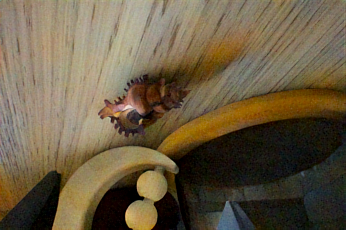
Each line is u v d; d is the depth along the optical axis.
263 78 0.193
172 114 0.217
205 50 0.163
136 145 0.255
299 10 0.146
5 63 0.151
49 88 0.173
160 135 0.244
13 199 0.336
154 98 0.163
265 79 0.195
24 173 0.276
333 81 0.208
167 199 0.344
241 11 0.142
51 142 0.230
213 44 0.160
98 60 0.158
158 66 0.169
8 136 0.214
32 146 0.232
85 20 0.135
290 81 0.201
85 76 0.168
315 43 0.170
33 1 0.122
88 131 0.223
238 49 0.166
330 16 0.152
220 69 0.179
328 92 0.213
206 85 0.191
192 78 0.183
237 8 0.141
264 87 0.203
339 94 0.217
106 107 0.194
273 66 0.184
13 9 0.124
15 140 0.220
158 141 0.254
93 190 0.238
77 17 0.133
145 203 0.225
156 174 0.232
